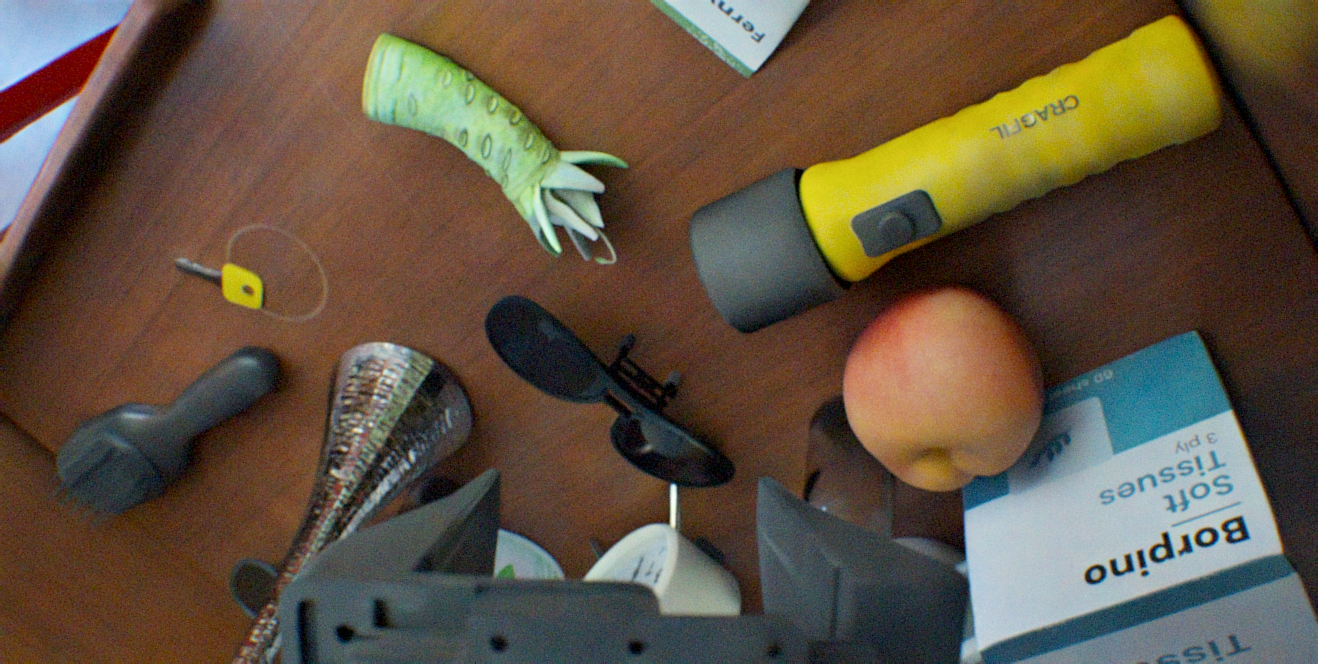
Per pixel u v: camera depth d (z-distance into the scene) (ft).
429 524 0.581
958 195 1.037
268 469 1.780
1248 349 1.245
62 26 4.434
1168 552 1.016
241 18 1.205
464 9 1.152
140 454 1.729
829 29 1.092
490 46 1.178
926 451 1.173
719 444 1.527
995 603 1.130
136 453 1.726
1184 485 1.066
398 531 0.562
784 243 1.091
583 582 0.491
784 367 1.410
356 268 1.436
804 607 0.599
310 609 0.478
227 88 1.276
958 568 1.486
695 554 1.475
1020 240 1.214
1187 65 0.917
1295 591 0.960
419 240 1.383
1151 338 1.265
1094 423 1.234
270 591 1.241
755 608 1.768
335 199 1.364
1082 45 1.045
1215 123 0.949
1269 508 0.968
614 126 1.219
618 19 1.129
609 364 1.465
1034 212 1.186
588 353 1.350
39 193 1.306
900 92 1.124
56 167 1.270
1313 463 1.342
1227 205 1.126
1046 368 1.328
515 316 1.375
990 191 1.030
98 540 1.903
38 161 5.005
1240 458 1.041
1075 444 1.230
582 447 1.585
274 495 1.827
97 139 1.281
